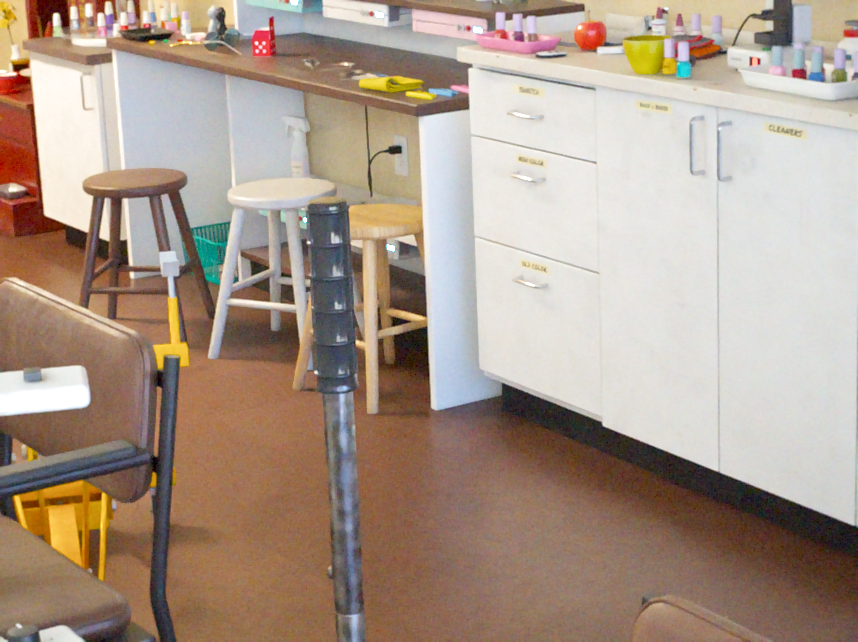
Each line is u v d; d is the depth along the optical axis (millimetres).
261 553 4240
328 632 3841
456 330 5103
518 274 4810
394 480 4635
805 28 4255
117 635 2869
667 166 4265
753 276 4095
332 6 5696
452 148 4990
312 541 4293
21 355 3070
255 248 6383
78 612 2826
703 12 4742
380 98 5046
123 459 2755
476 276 4966
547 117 4602
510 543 4236
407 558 4180
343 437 2192
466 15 5127
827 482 4015
